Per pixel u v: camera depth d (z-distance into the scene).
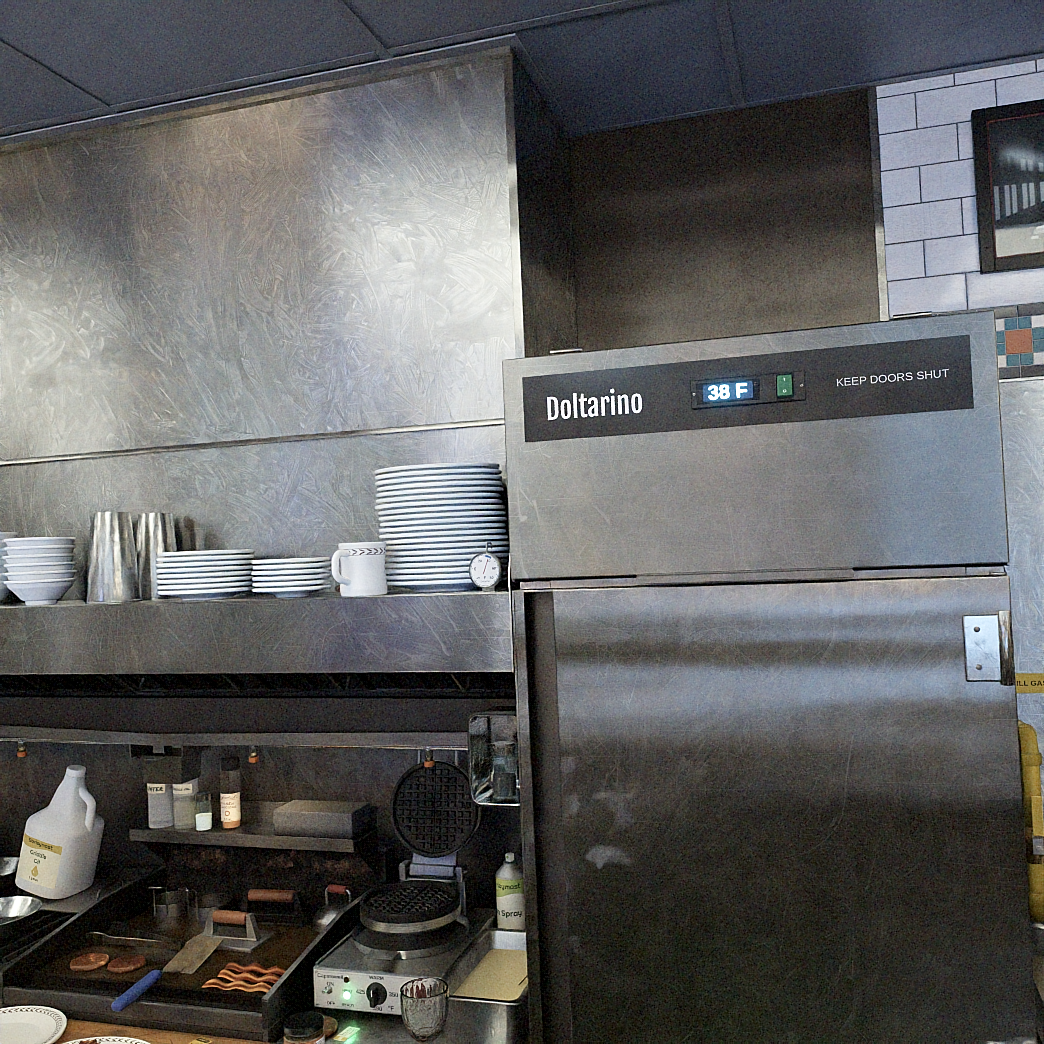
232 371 2.054
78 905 2.364
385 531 1.775
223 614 1.765
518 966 1.950
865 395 1.369
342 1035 1.827
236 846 2.444
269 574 1.747
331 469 1.988
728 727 1.415
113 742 2.109
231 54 1.880
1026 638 2.009
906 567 1.444
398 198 1.954
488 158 1.899
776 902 1.390
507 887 2.105
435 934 2.046
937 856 1.331
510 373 1.522
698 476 1.435
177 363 2.094
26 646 1.890
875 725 1.357
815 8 1.804
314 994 1.909
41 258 2.205
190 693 2.084
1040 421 2.010
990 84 2.051
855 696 1.366
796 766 1.386
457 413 1.908
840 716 1.371
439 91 1.932
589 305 2.291
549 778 1.523
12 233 2.232
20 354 2.220
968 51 1.991
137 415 2.122
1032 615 2.006
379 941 2.021
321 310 1.998
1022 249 2.020
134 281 2.127
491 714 1.583
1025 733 1.909
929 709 1.338
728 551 1.420
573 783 1.479
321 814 2.252
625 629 1.462
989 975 1.309
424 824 2.198
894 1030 1.342
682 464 1.442
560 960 1.512
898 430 1.357
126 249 2.135
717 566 1.424
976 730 1.320
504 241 1.886
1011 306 2.031
